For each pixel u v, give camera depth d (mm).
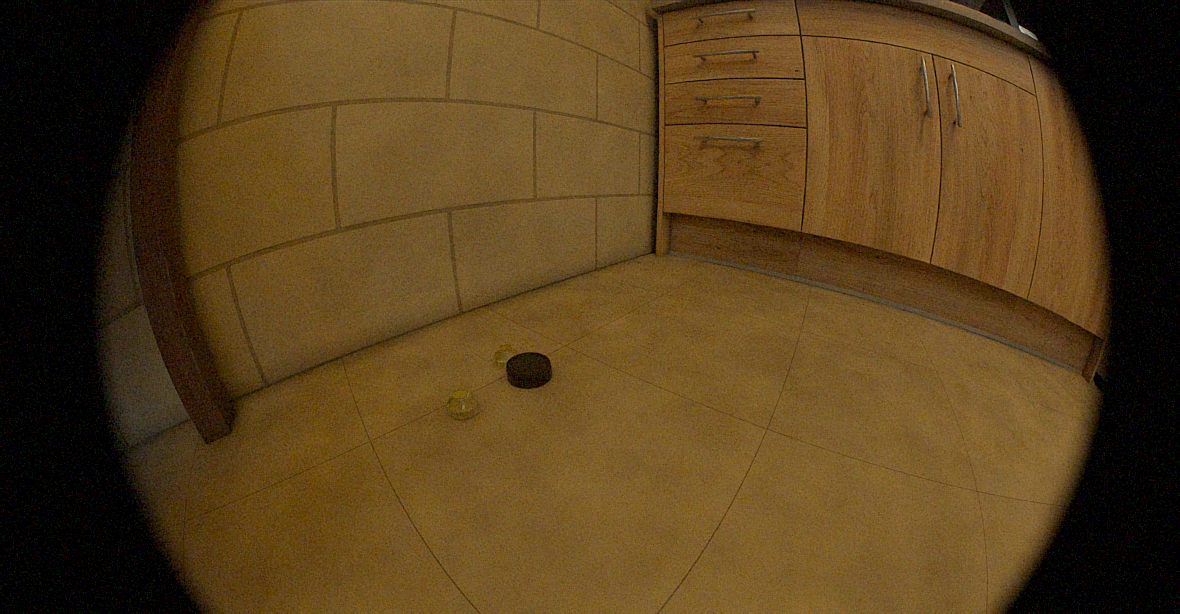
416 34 331
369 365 386
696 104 787
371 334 435
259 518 110
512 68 500
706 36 677
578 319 562
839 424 277
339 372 357
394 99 357
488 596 134
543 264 714
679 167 893
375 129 353
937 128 364
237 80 131
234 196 198
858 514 165
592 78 666
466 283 569
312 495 165
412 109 388
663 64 798
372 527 162
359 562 127
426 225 476
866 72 442
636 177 910
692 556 169
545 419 318
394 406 311
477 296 596
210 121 120
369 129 345
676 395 358
